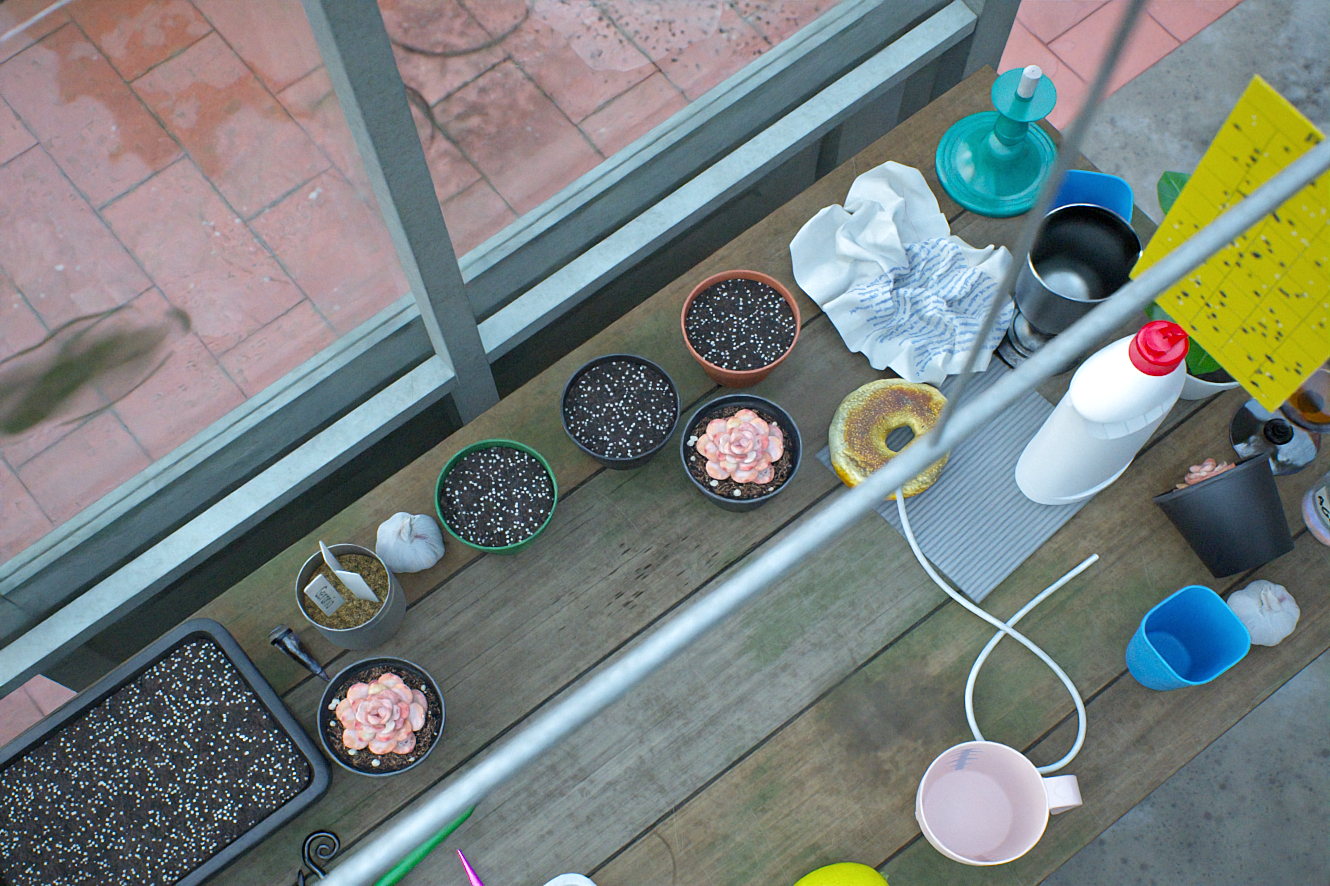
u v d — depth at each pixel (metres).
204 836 1.204
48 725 1.224
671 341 1.377
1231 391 1.354
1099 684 1.279
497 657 1.294
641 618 1.302
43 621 1.311
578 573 1.314
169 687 1.239
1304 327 0.766
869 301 1.353
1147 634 1.287
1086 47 2.374
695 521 1.327
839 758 1.264
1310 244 0.720
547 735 0.552
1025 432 1.341
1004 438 1.340
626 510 1.331
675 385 1.282
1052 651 1.288
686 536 1.323
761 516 1.327
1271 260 0.752
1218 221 0.609
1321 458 1.335
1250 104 0.691
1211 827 2.021
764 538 1.321
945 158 1.417
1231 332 0.820
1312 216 0.706
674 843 1.246
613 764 1.266
